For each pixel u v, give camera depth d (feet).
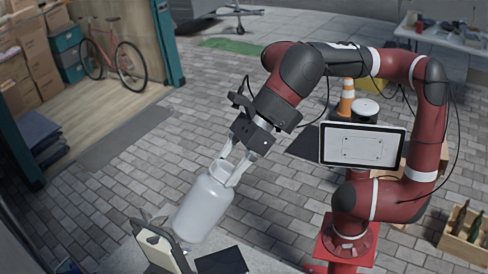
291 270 3.364
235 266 3.473
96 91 13.803
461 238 5.811
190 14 16.109
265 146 2.271
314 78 2.200
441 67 2.514
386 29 15.920
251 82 12.530
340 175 8.087
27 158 8.399
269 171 8.539
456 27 9.068
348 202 3.193
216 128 10.377
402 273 5.652
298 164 8.605
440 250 5.844
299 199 7.647
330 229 4.258
